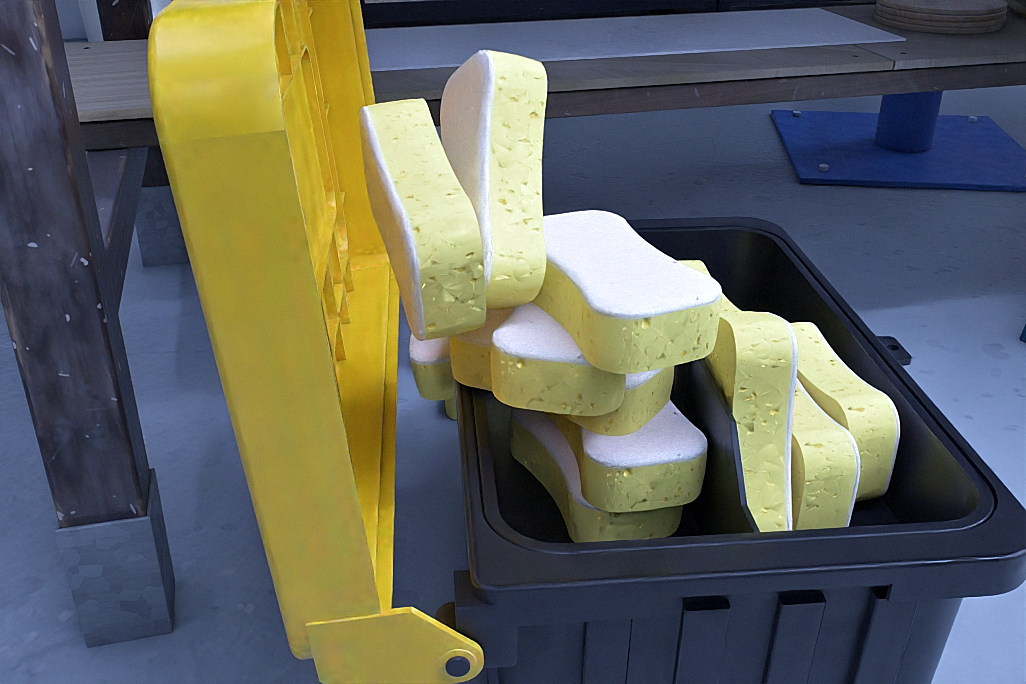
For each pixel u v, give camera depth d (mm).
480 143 592
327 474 479
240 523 1032
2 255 713
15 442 1161
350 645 528
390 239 572
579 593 534
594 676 596
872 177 1946
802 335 769
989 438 1174
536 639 590
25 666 862
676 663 602
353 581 510
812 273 882
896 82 1306
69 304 741
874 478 694
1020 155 2069
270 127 400
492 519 579
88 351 761
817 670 622
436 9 2806
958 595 560
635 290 564
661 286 569
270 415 461
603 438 648
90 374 770
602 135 2226
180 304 1478
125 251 979
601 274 583
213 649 880
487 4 2835
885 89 1307
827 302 830
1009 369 1316
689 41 1368
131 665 863
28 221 707
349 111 914
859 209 1829
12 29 651
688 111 2399
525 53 1301
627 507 644
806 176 1950
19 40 655
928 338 1392
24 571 967
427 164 565
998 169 1990
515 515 707
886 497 721
